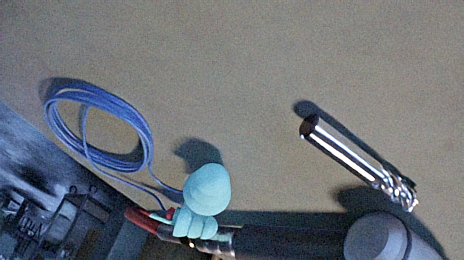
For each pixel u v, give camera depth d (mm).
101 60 182
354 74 140
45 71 208
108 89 202
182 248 594
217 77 166
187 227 285
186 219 284
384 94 143
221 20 139
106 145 265
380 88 141
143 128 215
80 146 268
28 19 172
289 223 278
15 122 3085
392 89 139
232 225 320
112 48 172
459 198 184
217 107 185
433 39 114
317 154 191
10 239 5274
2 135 3525
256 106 175
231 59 154
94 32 166
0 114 3065
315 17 124
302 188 226
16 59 208
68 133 271
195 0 134
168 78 178
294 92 159
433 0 103
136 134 236
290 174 217
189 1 136
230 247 289
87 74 197
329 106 159
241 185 249
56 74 207
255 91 166
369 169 169
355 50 130
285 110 171
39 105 249
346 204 227
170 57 165
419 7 107
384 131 160
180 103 192
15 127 3187
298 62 144
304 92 157
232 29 141
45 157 3567
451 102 133
